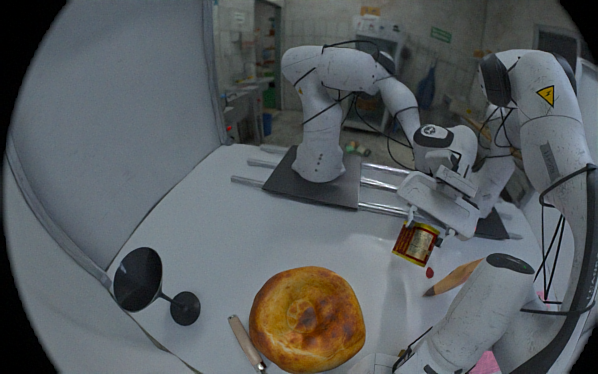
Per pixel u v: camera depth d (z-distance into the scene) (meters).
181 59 0.426
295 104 3.456
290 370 0.212
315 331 0.278
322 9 2.115
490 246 0.428
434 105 2.485
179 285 0.324
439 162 0.334
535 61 0.065
